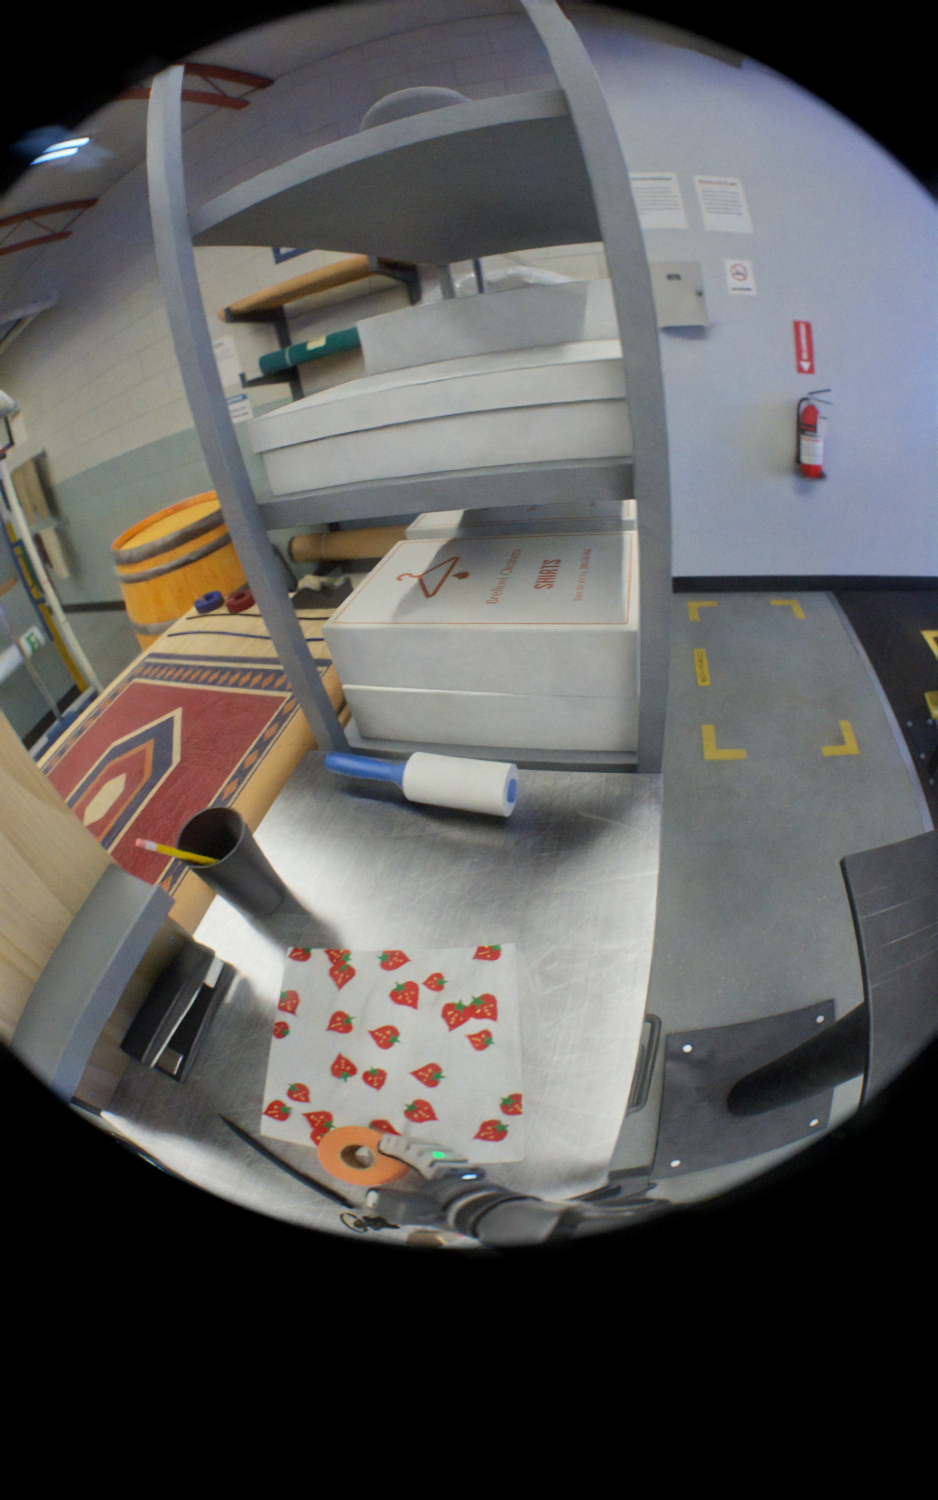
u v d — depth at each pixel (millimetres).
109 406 2750
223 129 1594
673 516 2303
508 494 441
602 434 412
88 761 849
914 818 1110
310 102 1490
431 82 1375
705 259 1636
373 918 417
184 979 316
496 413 425
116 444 2904
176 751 844
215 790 747
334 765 554
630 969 333
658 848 427
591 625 520
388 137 286
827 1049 362
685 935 1103
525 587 611
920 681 1565
